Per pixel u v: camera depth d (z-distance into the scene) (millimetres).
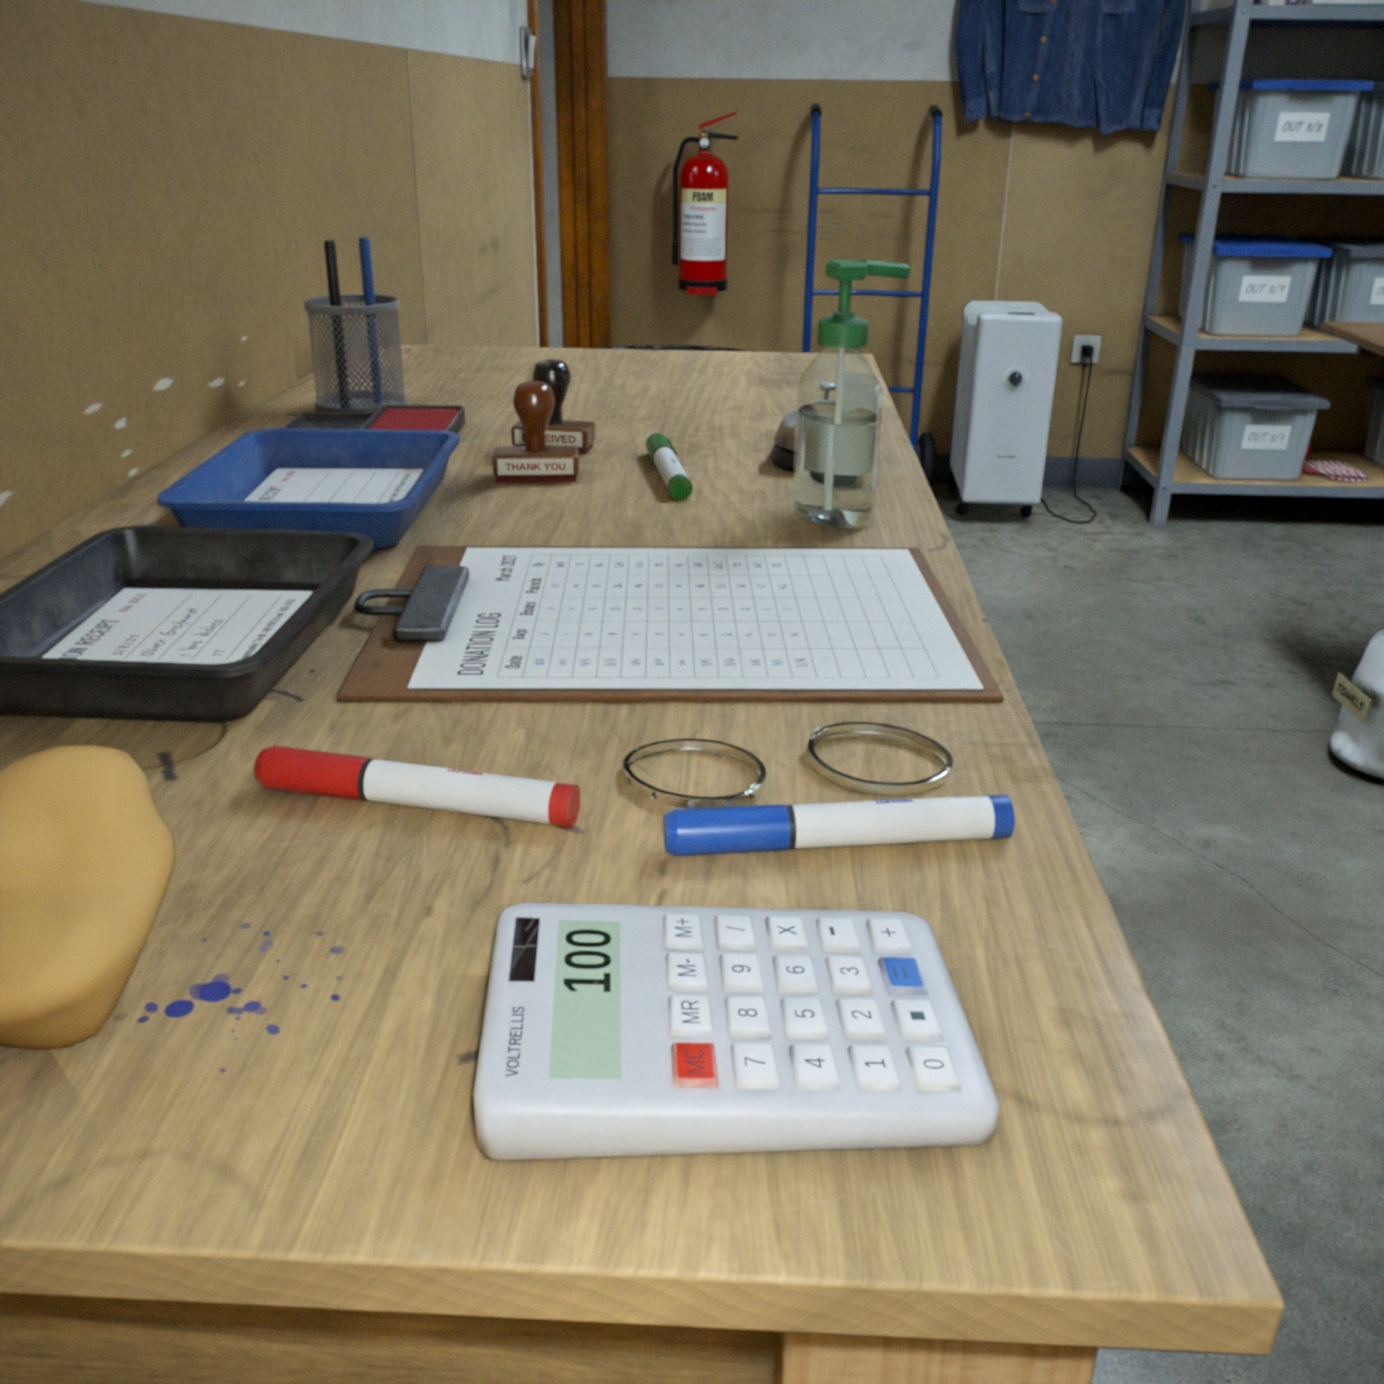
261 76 1215
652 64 3904
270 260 1251
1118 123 3851
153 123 1001
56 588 690
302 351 1347
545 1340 431
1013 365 3734
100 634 678
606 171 3881
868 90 3904
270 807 532
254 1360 442
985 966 440
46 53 849
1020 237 4052
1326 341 3709
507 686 634
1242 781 2475
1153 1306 319
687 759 575
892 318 4170
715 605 738
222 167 1133
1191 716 2736
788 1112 355
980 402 3784
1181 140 3918
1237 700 2812
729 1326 329
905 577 785
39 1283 335
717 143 3984
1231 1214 342
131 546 754
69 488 894
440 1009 416
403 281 1725
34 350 845
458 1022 410
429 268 1860
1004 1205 344
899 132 3947
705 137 3870
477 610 727
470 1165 355
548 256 4144
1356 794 2433
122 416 966
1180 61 3819
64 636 684
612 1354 433
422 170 1805
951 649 682
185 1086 382
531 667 655
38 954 374
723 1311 327
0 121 800
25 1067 389
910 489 978
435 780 523
